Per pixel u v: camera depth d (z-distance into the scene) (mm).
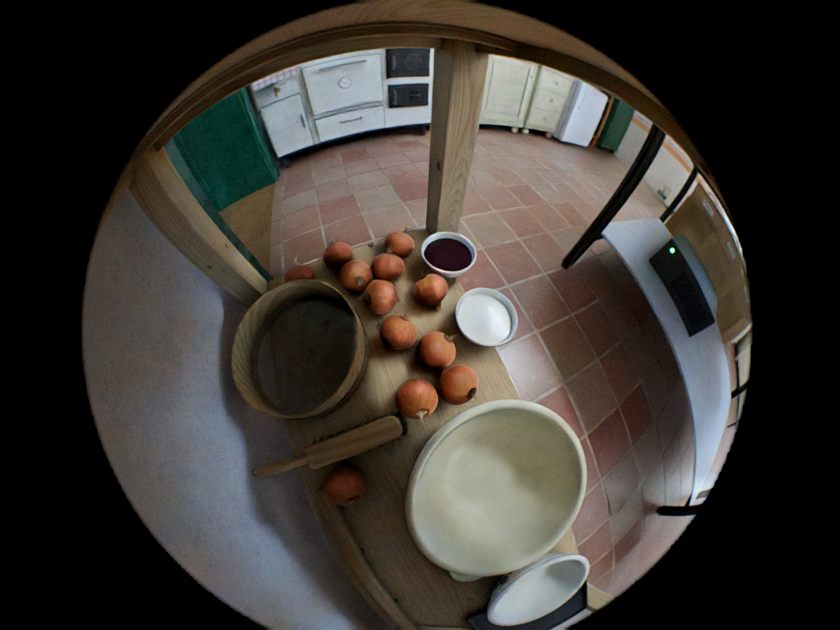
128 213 102
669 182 1137
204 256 295
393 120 1077
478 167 1066
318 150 1209
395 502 327
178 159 198
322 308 476
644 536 290
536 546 200
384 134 1287
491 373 422
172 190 162
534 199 959
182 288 285
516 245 812
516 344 648
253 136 706
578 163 1284
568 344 648
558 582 189
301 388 382
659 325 684
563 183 1074
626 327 675
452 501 315
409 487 234
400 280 506
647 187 1461
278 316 465
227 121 523
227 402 343
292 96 663
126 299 132
